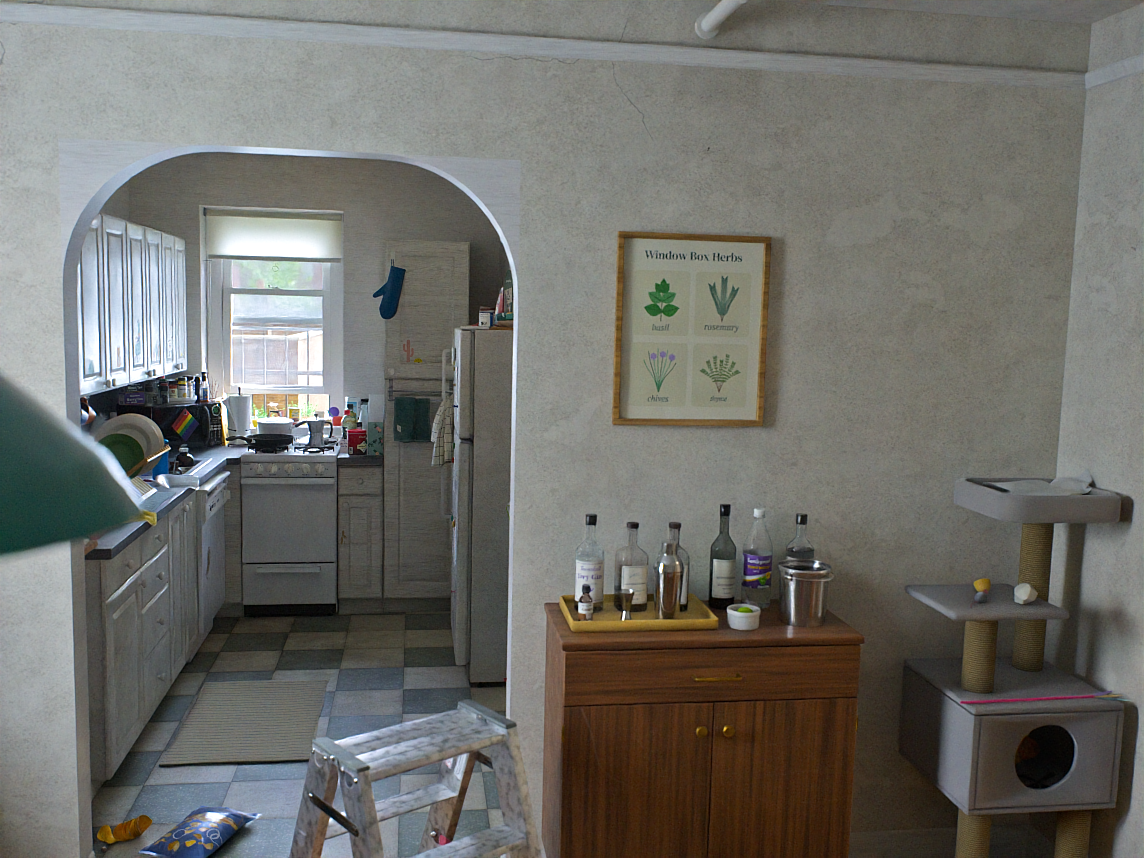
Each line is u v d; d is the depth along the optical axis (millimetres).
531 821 2465
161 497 4462
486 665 4904
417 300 5837
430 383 5901
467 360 4726
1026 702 2877
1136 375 2927
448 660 5294
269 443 5785
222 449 6026
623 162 2976
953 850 3381
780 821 2859
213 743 4209
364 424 6171
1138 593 2912
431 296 5846
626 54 2930
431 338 5873
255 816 3567
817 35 3016
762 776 2836
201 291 6266
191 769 3981
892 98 3070
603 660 2730
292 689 4822
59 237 2778
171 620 4528
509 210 2944
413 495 5961
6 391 613
